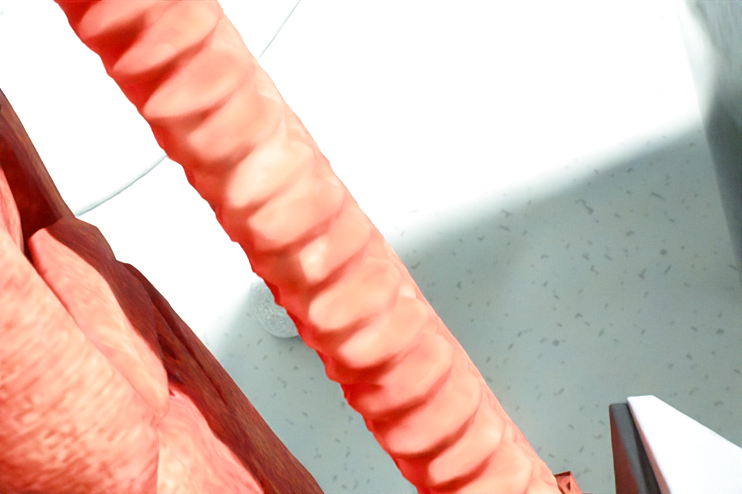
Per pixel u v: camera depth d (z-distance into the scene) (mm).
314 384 445
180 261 468
